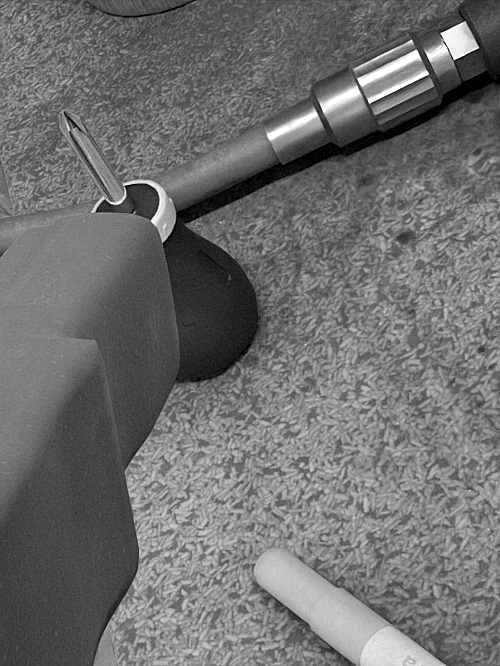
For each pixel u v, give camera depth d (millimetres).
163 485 479
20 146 600
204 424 486
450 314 473
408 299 483
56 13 640
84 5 636
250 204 533
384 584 429
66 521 108
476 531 427
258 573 434
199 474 476
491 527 426
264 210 529
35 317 126
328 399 473
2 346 119
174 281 473
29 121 606
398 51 511
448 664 408
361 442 459
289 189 530
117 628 455
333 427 466
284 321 497
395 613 422
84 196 569
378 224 505
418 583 425
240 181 528
